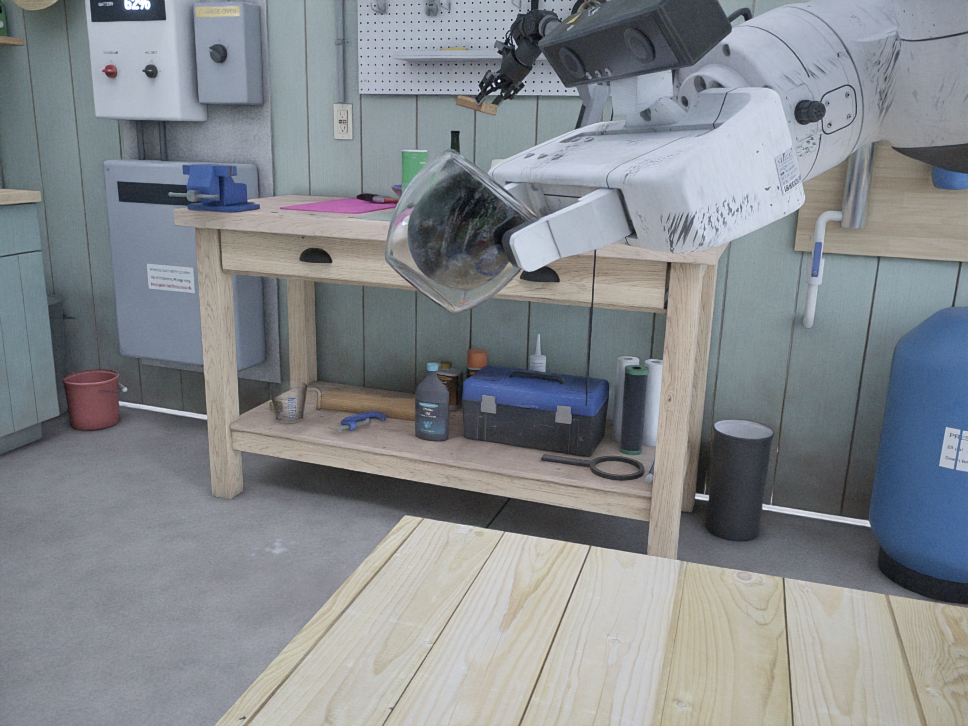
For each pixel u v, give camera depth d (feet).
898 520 7.104
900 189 7.522
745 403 8.510
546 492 7.488
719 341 8.464
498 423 8.079
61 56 10.407
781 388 8.353
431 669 2.095
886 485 7.217
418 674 2.075
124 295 10.155
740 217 1.097
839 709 1.983
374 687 2.023
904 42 1.263
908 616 2.374
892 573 7.369
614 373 8.912
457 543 2.732
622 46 1.269
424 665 2.110
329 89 9.272
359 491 8.939
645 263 6.669
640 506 7.211
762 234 8.075
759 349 8.337
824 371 8.174
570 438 7.860
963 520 6.746
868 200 7.432
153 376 11.106
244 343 9.863
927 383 6.741
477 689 2.024
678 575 2.566
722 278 8.299
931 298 7.701
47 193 10.996
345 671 2.080
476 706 1.965
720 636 2.260
